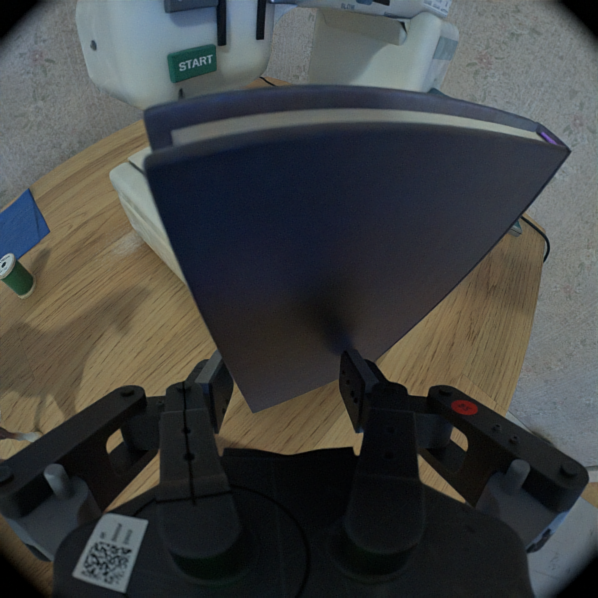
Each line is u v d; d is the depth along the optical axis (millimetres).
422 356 230
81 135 348
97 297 224
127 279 237
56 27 176
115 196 292
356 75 240
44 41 178
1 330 188
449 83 347
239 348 68
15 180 287
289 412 197
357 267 56
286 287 51
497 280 287
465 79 323
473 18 234
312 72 268
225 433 184
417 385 216
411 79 208
